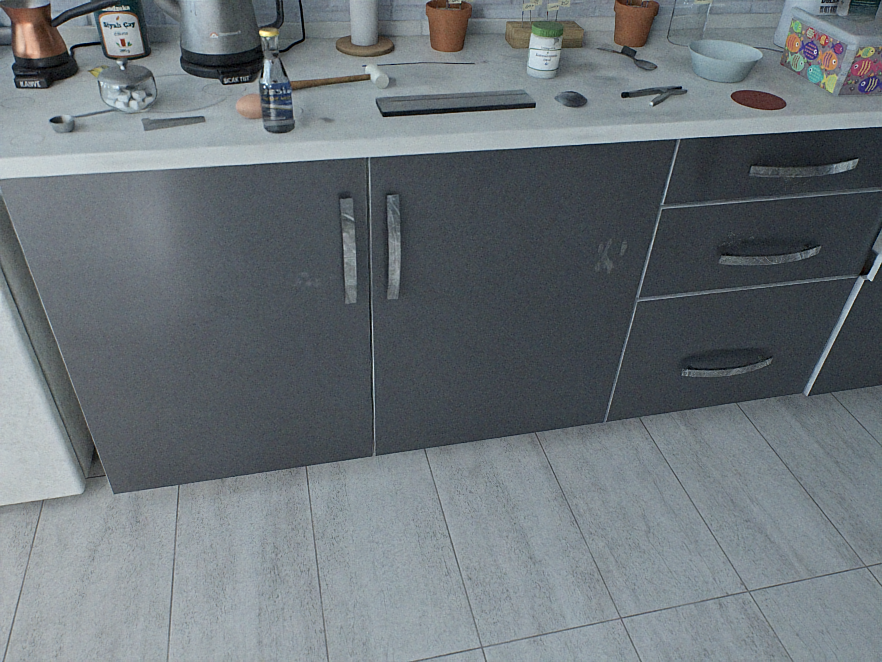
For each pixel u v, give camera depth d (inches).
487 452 73.56
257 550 63.24
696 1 65.86
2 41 60.01
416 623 58.45
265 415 61.97
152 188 47.34
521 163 52.63
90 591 59.46
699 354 70.32
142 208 48.02
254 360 58.03
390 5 66.01
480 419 68.70
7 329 53.37
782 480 72.27
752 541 66.24
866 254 67.12
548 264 59.02
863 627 59.86
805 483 72.09
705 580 62.77
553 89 57.43
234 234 50.76
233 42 55.00
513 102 53.47
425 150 49.70
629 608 60.33
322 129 49.13
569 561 63.71
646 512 68.36
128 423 59.00
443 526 66.10
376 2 61.28
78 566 61.24
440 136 49.33
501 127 50.77
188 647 56.06
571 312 62.91
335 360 60.01
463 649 56.88
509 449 74.02
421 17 67.30
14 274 54.35
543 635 58.10
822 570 64.09
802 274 66.77
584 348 66.06
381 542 64.44
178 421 60.11
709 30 73.47
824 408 81.01
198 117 49.21
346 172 49.85
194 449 62.47
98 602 58.71
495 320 61.42
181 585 60.24
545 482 70.75
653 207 57.93
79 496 67.02
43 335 59.25
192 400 59.08
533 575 62.43
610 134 52.33
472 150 50.56
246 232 50.88
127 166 45.59
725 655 57.41
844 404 81.69
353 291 54.79
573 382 68.55
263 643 56.57
